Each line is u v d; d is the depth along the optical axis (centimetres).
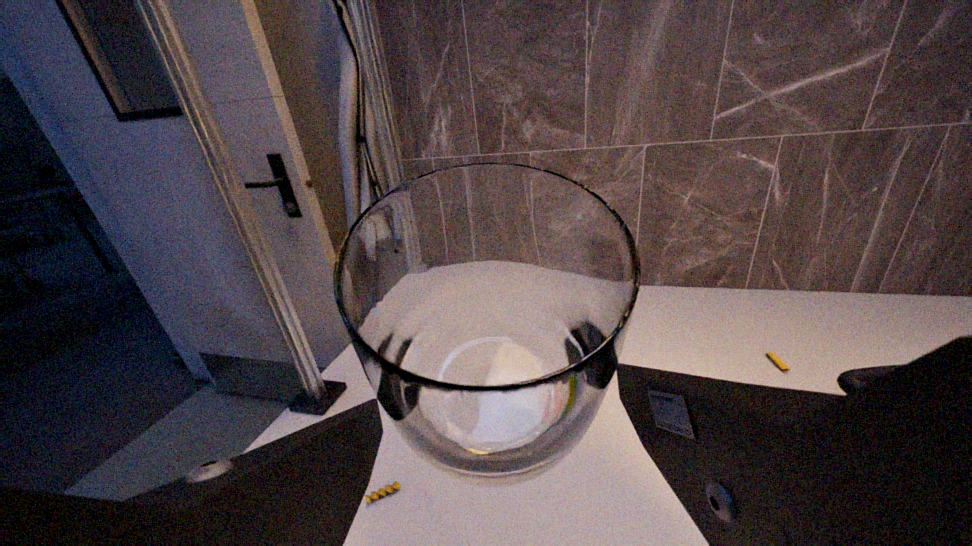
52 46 116.9
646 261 76.5
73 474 150.2
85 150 133.9
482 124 72.3
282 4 113.2
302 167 116.2
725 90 60.2
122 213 144.2
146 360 218.9
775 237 68.3
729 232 69.9
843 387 9.8
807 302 67.8
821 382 50.7
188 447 156.6
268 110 107.6
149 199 136.9
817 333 59.9
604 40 61.2
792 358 55.3
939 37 51.7
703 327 64.0
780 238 68.2
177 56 36.0
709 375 53.8
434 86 71.3
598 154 69.4
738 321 64.6
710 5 56.0
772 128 61.0
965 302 63.5
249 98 107.4
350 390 58.2
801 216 65.7
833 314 63.9
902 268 65.5
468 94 70.4
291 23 115.0
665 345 60.7
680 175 67.6
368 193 113.8
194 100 37.6
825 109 58.2
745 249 70.6
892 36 52.8
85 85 120.6
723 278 74.1
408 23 67.5
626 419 48.2
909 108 55.8
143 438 163.7
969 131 55.3
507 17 63.2
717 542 6.7
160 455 154.3
